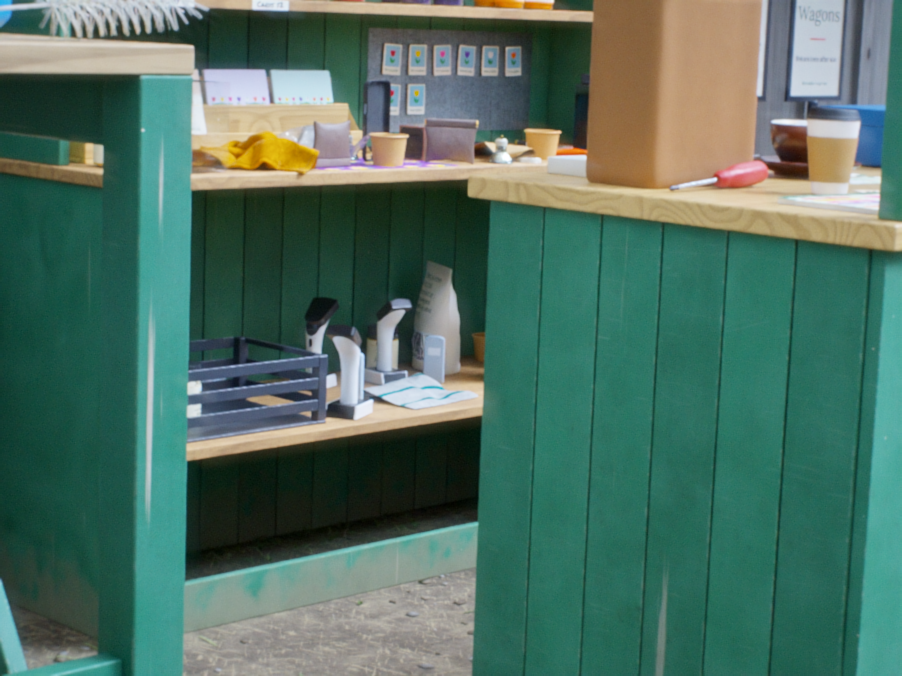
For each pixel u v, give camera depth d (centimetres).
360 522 444.2
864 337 224.6
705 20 254.0
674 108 252.5
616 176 255.5
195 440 359.3
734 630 240.8
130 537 156.9
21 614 368.8
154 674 159.7
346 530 435.3
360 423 381.4
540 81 466.6
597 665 257.3
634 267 247.3
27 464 367.2
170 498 158.4
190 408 373.6
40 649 349.4
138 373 154.6
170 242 154.9
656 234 244.3
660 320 245.0
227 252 410.3
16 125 166.0
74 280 351.2
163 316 155.5
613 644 255.0
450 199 451.9
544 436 260.7
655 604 249.4
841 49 507.9
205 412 383.2
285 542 425.3
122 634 158.8
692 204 238.4
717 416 240.3
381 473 449.5
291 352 384.5
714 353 239.4
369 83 382.9
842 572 228.8
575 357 255.6
